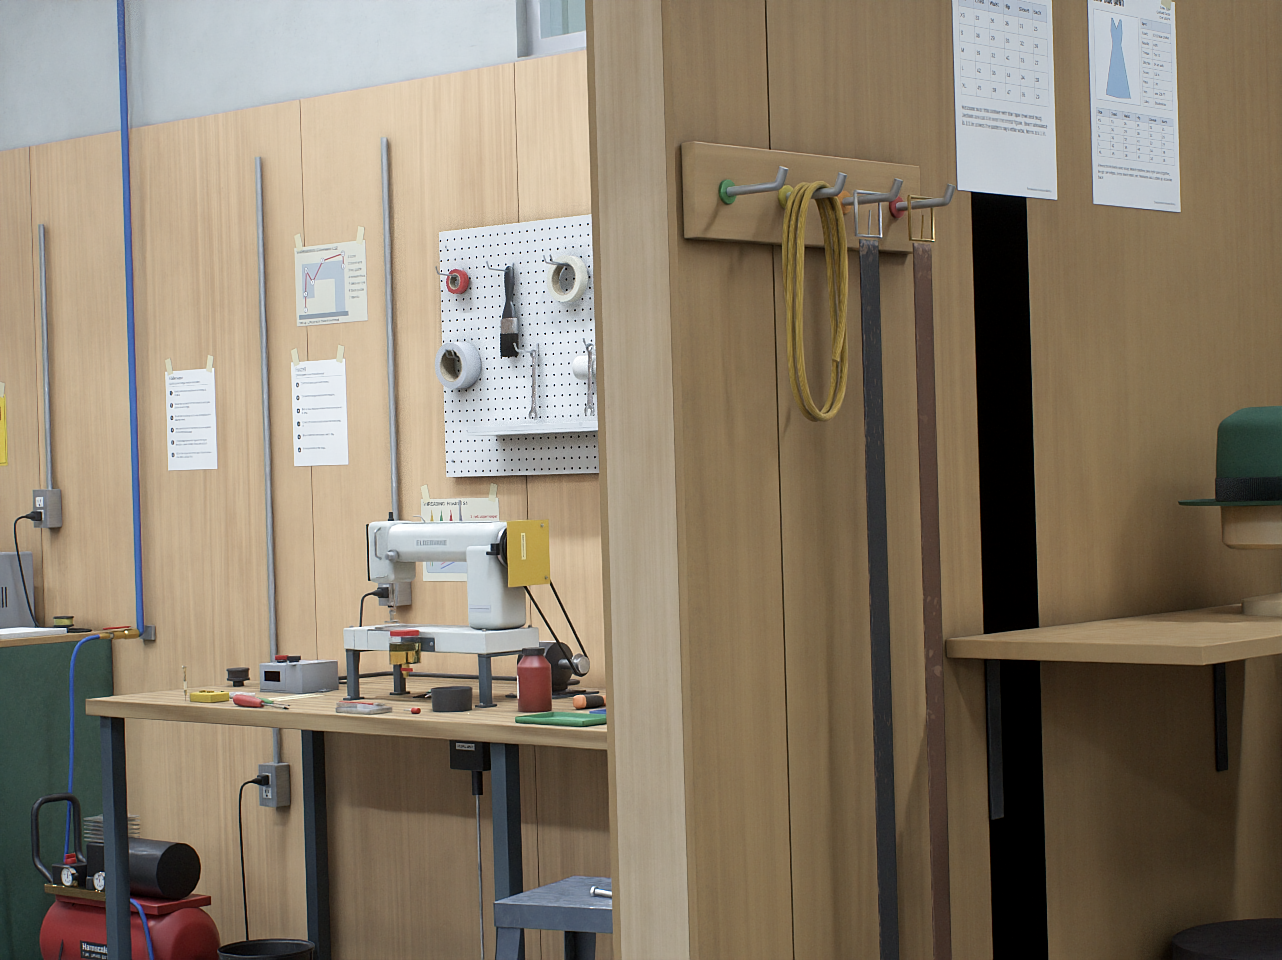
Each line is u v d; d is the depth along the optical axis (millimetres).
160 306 7449
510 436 6508
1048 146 3265
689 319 2749
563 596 6436
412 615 6794
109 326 7608
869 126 2990
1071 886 3277
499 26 6547
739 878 2795
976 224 3146
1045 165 3259
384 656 6869
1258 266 3660
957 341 3113
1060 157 3286
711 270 2777
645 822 2787
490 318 6544
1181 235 3504
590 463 6332
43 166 7799
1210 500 3449
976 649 3053
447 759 6722
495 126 6548
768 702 2837
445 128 6666
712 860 2763
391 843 6869
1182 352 3501
